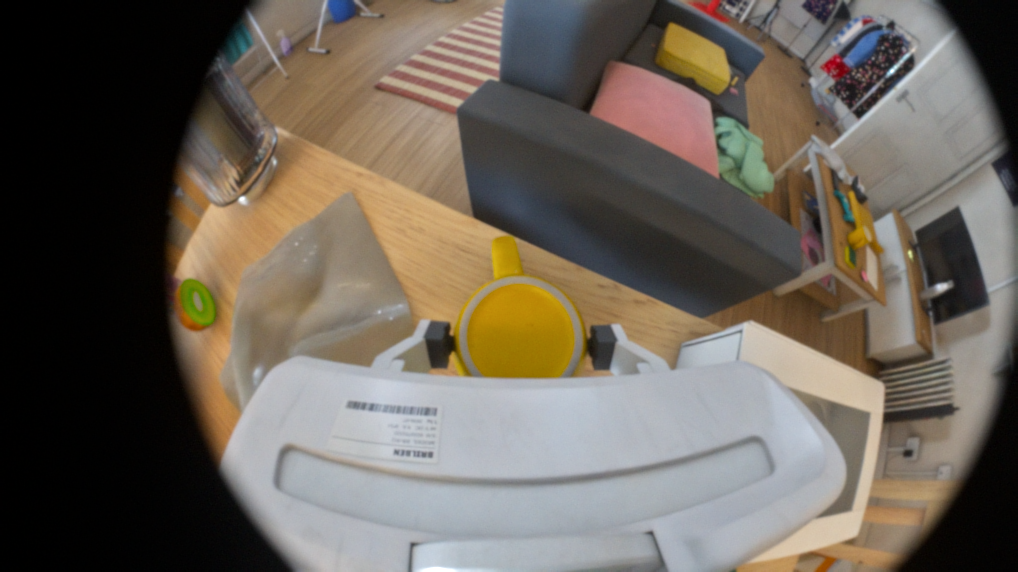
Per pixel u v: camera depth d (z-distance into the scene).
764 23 3.222
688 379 0.099
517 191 0.675
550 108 0.551
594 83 0.796
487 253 0.246
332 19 1.334
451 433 0.065
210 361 0.112
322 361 0.072
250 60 0.807
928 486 0.174
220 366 0.118
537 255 0.258
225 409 0.106
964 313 0.766
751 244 0.560
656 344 0.255
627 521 0.052
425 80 1.245
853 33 1.745
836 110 2.730
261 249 0.176
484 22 1.581
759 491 0.054
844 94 2.009
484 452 0.062
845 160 1.561
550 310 0.136
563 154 0.528
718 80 0.998
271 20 0.779
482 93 0.526
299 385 0.058
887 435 1.090
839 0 2.359
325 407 0.057
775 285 0.641
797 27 3.161
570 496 0.057
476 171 0.660
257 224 0.180
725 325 1.153
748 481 0.061
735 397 0.091
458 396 0.078
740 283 0.688
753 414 0.083
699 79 1.028
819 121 2.329
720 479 0.063
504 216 0.803
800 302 1.329
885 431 1.122
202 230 0.143
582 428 0.076
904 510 0.194
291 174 0.211
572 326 0.134
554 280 0.253
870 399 0.192
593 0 0.433
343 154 0.982
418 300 0.216
